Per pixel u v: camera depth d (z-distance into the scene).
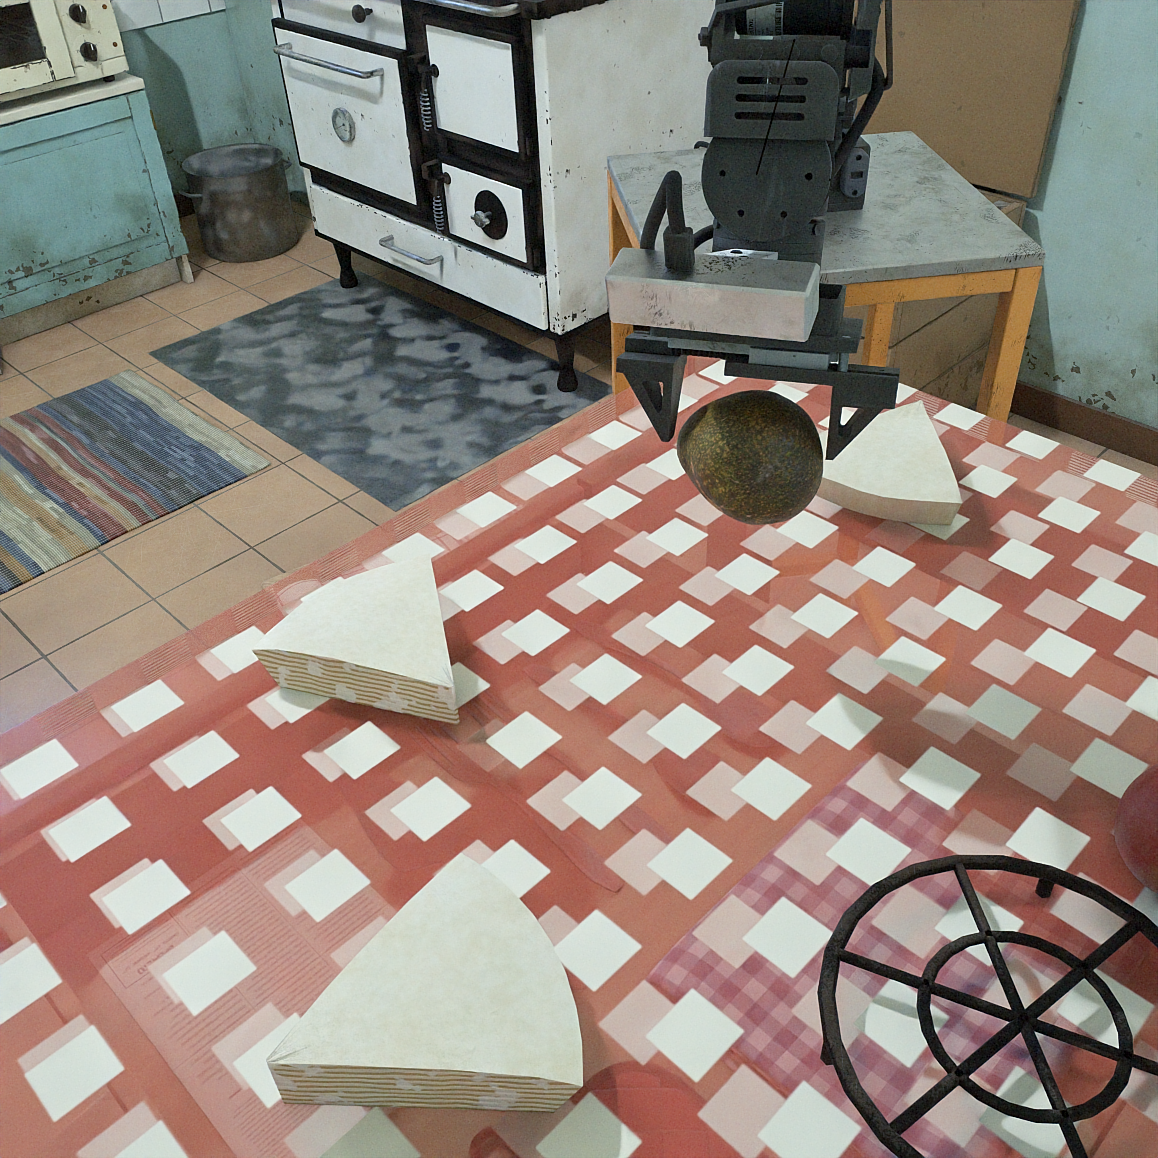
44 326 2.818
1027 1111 0.463
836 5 0.523
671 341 0.593
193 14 3.159
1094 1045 0.484
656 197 0.474
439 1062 0.472
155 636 1.902
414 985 0.499
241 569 2.036
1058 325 2.198
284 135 3.317
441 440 2.348
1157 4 1.819
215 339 2.747
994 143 2.084
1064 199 2.074
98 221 2.750
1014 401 2.332
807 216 0.502
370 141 2.457
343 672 0.673
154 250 2.879
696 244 0.582
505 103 2.101
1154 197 1.961
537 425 2.379
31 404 2.535
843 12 0.522
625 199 1.253
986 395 1.209
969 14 2.011
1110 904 0.538
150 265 2.889
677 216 0.469
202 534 2.124
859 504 0.809
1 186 2.561
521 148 2.132
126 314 2.879
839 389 0.571
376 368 2.601
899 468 0.802
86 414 2.482
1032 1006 0.498
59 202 2.666
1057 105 2.004
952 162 2.159
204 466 2.299
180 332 2.787
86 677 1.830
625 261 0.499
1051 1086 0.471
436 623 0.689
